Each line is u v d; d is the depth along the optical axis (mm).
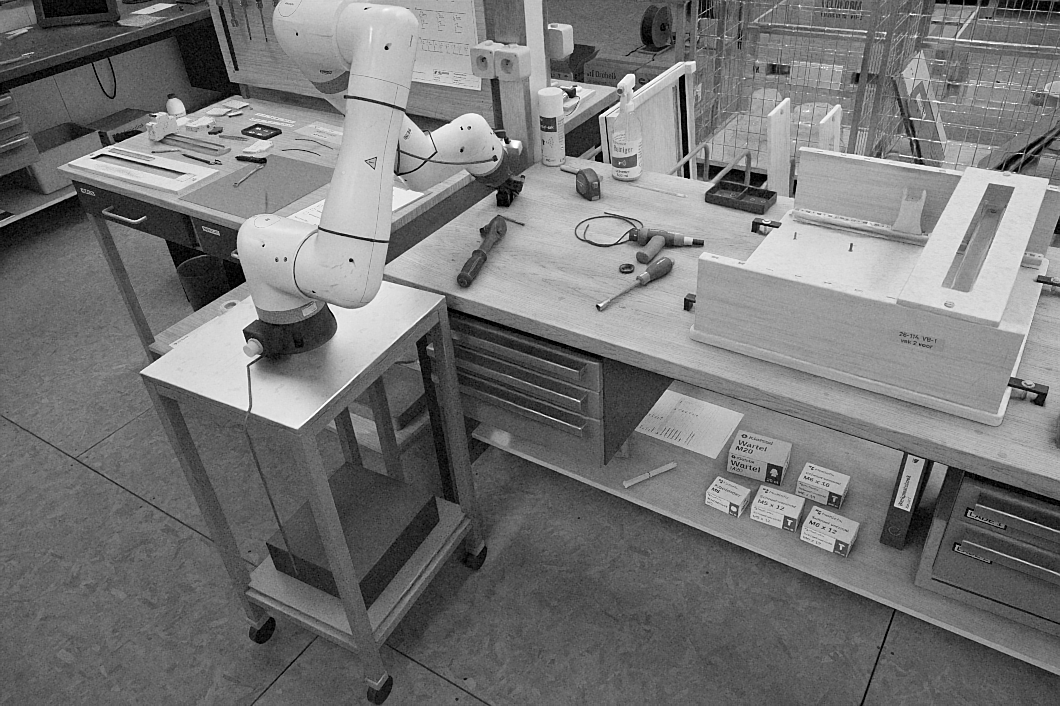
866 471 2117
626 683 1931
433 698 1934
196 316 2983
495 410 1959
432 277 1820
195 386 1536
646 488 2123
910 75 3620
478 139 1779
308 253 1435
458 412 1910
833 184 1829
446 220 2232
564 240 1916
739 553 2217
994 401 1292
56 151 3949
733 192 2052
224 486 2568
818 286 1357
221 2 2621
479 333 1813
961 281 1410
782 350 1463
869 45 3350
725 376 1463
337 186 1397
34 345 3310
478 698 1933
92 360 3193
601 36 6356
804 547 1933
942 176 1692
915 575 1848
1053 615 1391
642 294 1703
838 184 1822
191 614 2179
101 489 2596
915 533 1944
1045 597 1381
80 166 2428
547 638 2044
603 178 2181
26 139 3560
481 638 2057
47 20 3954
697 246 1850
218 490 2555
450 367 1828
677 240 1842
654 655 1985
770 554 1930
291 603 1915
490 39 2257
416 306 1711
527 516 2378
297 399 1482
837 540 1885
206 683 2008
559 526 2339
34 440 2818
